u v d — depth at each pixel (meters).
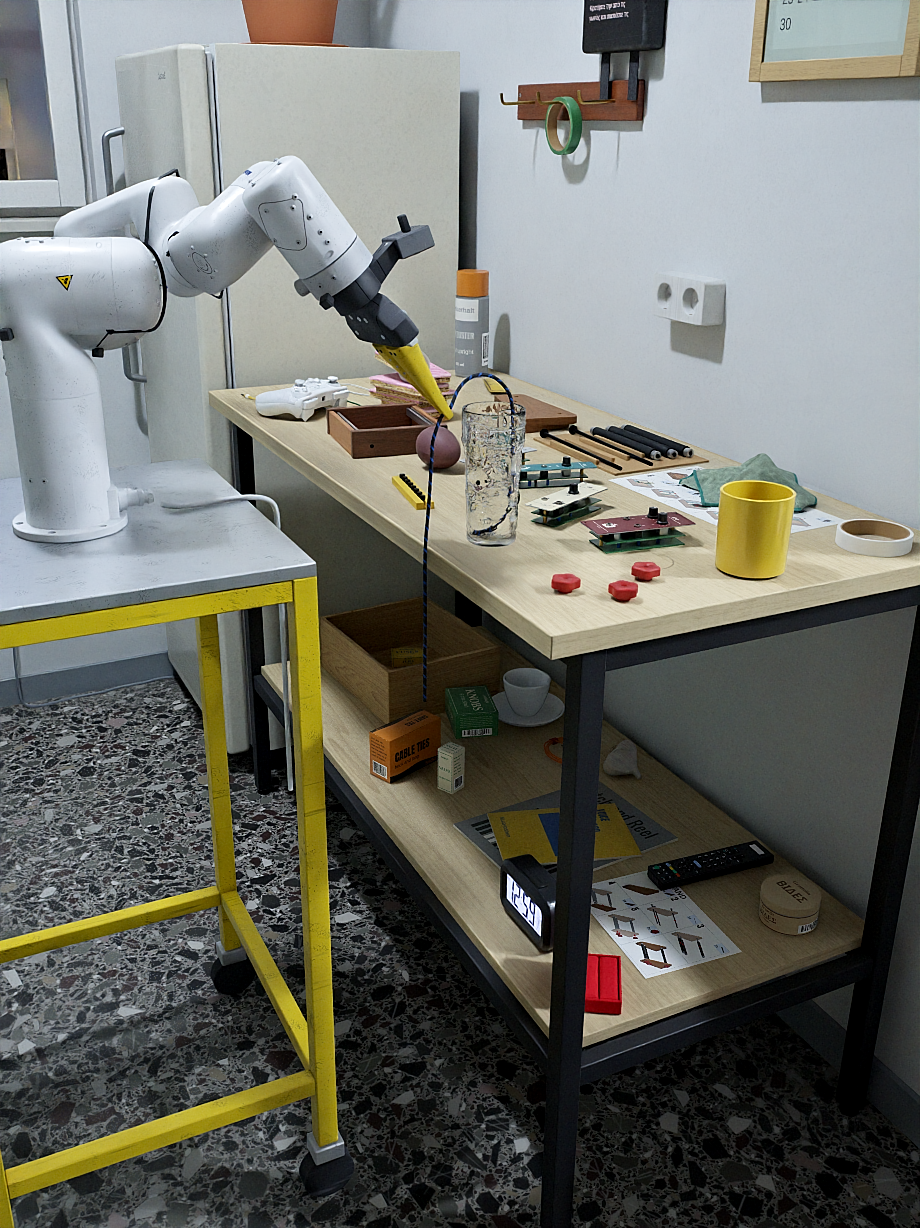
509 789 1.987
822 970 1.596
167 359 2.499
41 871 2.273
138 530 1.350
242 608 1.240
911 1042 1.672
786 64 1.559
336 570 2.533
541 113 2.124
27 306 1.224
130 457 2.843
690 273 1.841
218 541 1.317
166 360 2.509
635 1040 1.471
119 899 2.194
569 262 2.145
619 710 2.236
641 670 2.146
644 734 2.171
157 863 2.301
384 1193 1.598
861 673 1.645
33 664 2.913
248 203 1.202
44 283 1.220
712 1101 1.753
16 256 1.218
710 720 1.980
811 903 1.627
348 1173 1.592
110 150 2.595
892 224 1.472
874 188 1.488
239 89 2.118
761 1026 1.899
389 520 1.511
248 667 2.439
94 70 2.528
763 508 1.285
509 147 2.270
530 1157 1.655
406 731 1.999
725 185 1.736
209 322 2.235
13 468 2.734
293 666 1.304
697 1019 1.506
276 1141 1.677
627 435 1.863
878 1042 1.734
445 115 2.298
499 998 1.546
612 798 1.953
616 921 1.660
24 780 2.585
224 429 2.319
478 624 2.629
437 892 1.733
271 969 1.706
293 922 2.135
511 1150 1.666
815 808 1.777
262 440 1.955
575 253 2.123
